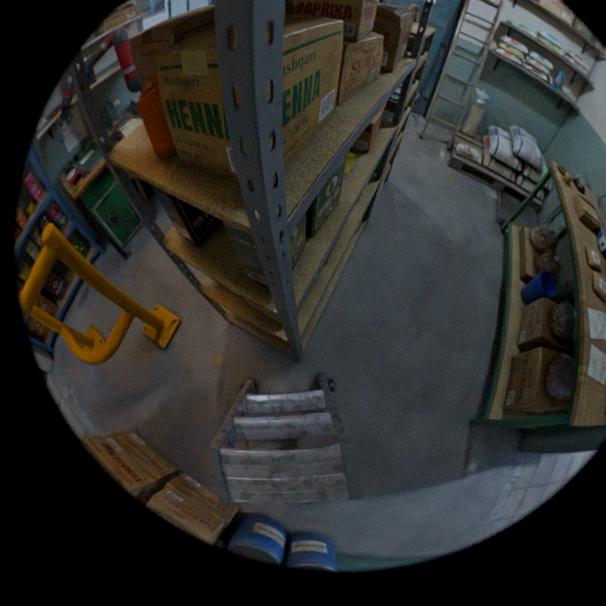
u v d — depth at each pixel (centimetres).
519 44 151.8
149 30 23.0
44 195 78.2
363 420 123.5
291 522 79.8
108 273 143.0
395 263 180.8
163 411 105.2
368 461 109.3
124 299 93.0
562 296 135.0
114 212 136.0
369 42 45.0
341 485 50.8
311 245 75.3
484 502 86.8
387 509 90.0
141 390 108.0
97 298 130.5
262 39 12.5
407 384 137.2
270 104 17.8
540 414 109.2
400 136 173.6
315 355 141.6
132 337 124.6
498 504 83.1
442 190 228.2
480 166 238.0
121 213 144.0
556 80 159.4
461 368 144.4
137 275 147.9
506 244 205.1
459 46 202.3
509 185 230.6
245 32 11.5
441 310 165.5
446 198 223.2
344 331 151.5
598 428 55.4
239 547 42.2
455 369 143.9
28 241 71.3
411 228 199.1
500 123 252.2
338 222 80.8
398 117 114.7
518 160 213.6
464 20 173.6
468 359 148.0
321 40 28.6
